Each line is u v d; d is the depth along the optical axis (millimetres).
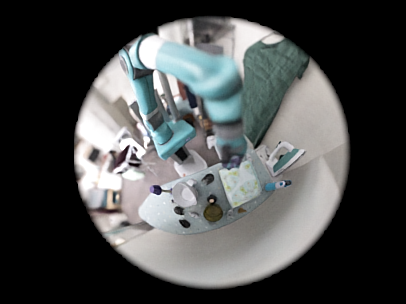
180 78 63
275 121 403
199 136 1640
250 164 338
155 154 1436
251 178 305
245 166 336
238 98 75
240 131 111
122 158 486
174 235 198
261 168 367
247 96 482
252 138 715
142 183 1036
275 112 312
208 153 1410
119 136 796
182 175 958
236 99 77
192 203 256
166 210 252
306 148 199
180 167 1021
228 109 87
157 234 179
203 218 245
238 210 254
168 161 1338
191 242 142
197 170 997
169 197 297
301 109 155
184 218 239
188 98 782
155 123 267
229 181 308
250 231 129
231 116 91
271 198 269
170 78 1514
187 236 194
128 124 1784
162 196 294
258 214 212
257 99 391
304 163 224
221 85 53
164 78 199
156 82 1346
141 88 86
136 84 65
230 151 131
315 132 117
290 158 215
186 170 997
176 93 2251
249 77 318
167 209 256
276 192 285
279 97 226
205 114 896
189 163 1053
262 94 317
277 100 252
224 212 261
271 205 210
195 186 338
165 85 238
